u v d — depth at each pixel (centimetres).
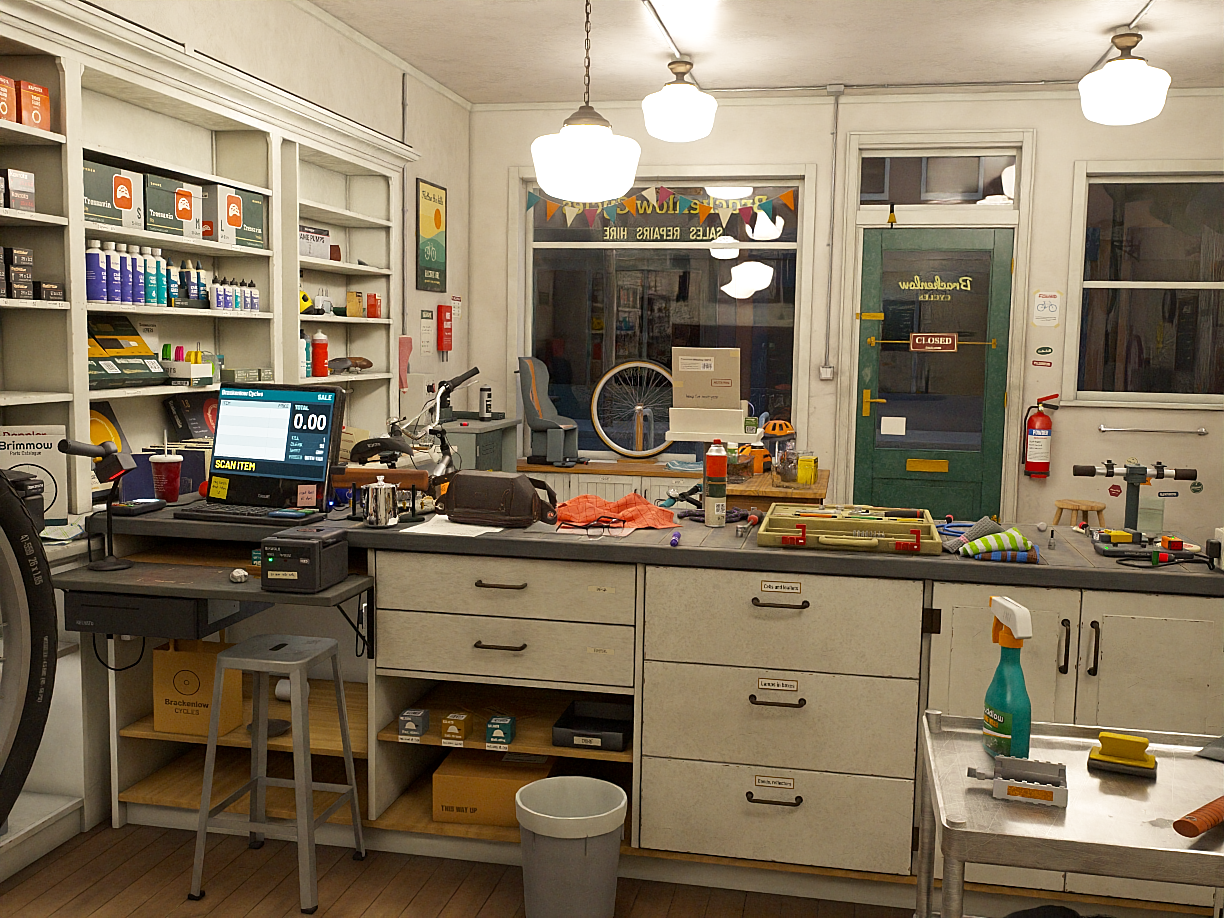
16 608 145.4
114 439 399.5
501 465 722.8
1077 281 724.9
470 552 296.2
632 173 428.7
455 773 311.0
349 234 606.3
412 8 562.5
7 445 331.4
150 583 290.1
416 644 304.2
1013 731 166.3
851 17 564.1
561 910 272.0
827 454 766.6
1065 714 272.6
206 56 404.1
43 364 360.1
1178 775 163.7
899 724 280.5
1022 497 745.0
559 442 760.3
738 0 539.5
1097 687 270.7
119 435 402.9
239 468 334.4
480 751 327.8
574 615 295.0
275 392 332.0
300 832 280.9
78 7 337.9
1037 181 725.5
